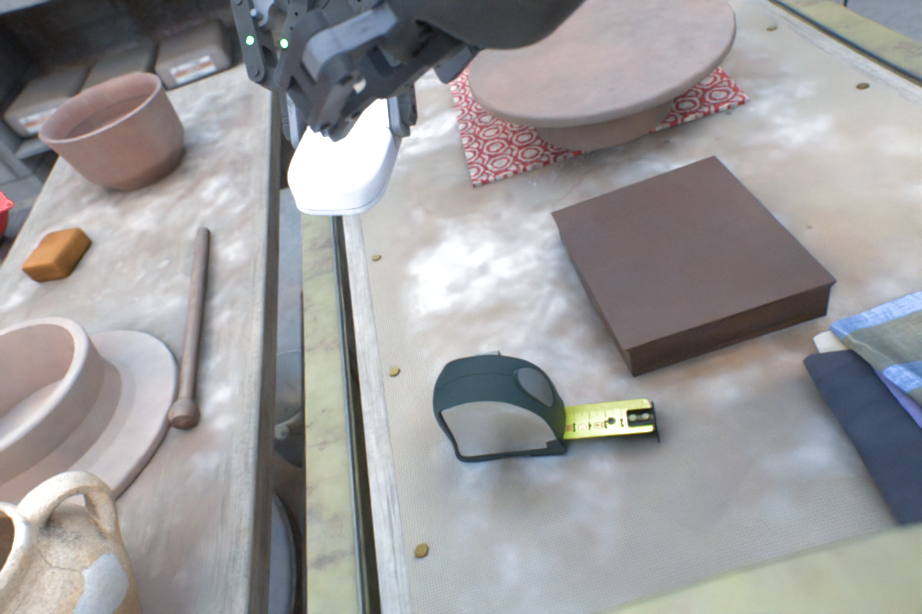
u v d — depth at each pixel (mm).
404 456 457
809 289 424
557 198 610
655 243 490
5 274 874
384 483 449
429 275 583
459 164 696
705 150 599
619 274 478
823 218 505
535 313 517
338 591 416
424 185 686
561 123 561
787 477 378
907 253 463
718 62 558
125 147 879
